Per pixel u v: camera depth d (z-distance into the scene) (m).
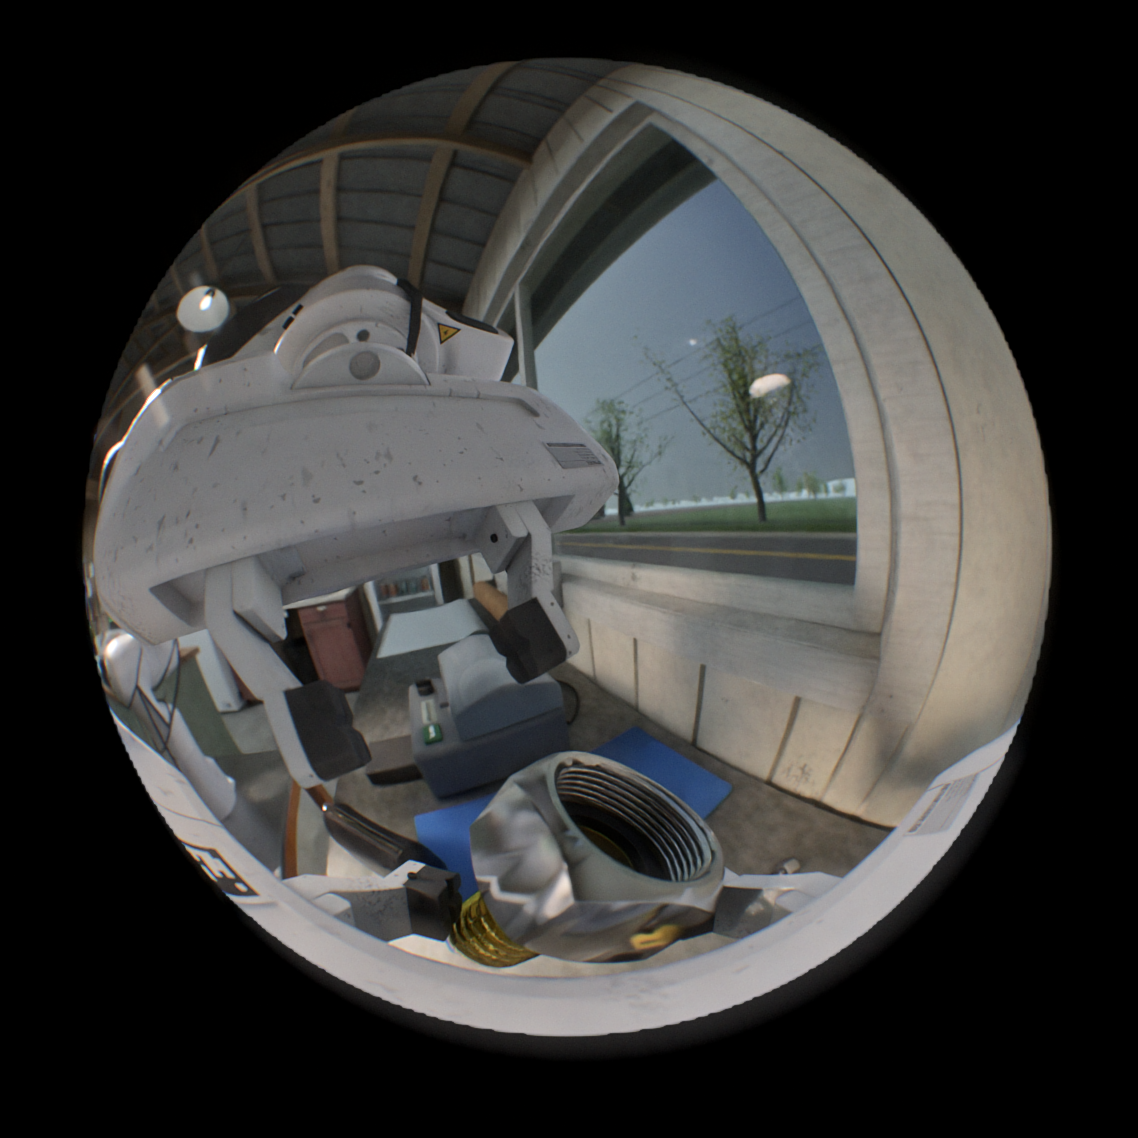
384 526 0.066
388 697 0.497
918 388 0.072
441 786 0.253
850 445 0.172
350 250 0.708
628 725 0.399
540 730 0.325
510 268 0.670
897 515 0.119
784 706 0.220
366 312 0.070
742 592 0.316
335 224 0.465
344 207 0.387
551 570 0.078
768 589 0.282
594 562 0.614
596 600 0.520
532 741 0.319
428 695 0.378
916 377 0.070
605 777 0.061
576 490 0.099
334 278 0.077
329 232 0.492
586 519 0.130
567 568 0.719
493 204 0.653
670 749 0.322
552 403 0.127
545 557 0.079
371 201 0.432
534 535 0.080
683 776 0.266
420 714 0.326
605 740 0.371
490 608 0.865
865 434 0.153
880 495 0.152
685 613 0.354
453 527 0.083
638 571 0.491
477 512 0.082
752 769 0.247
